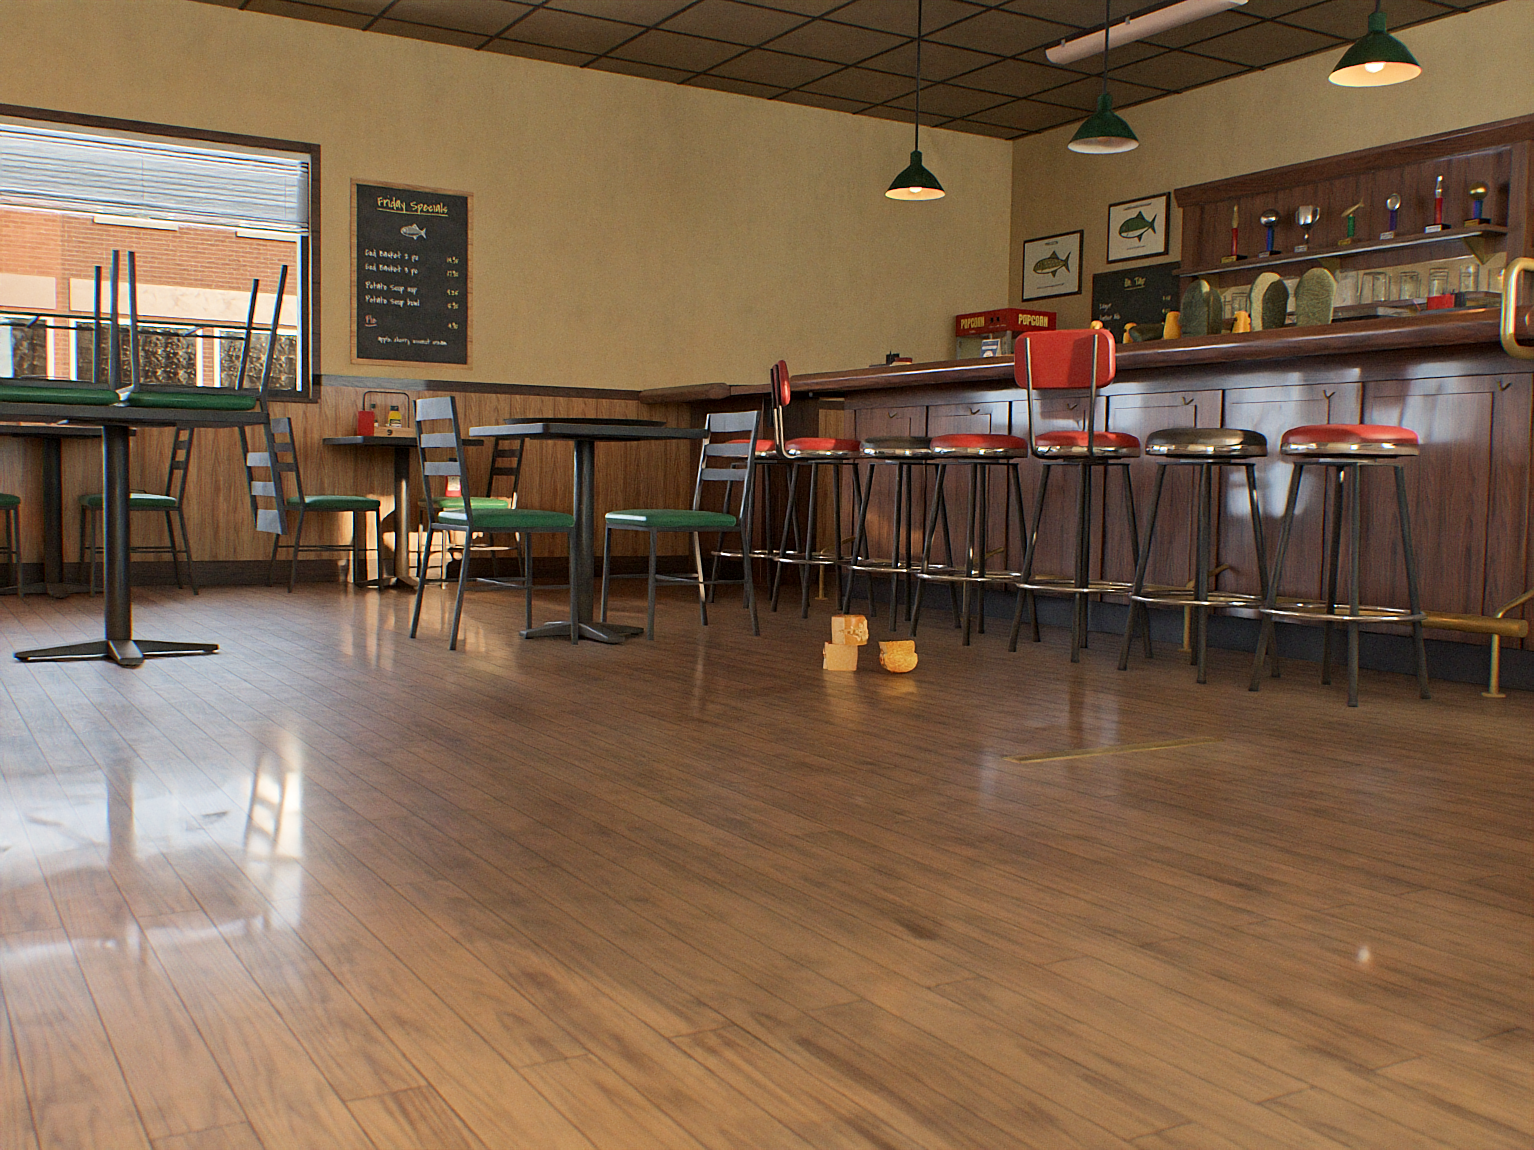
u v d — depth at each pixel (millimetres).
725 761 3061
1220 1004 1675
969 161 9782
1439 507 4615
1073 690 4215
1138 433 5712
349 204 7753
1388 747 3373
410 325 7946
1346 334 4486
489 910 1984
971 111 9181
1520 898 2136
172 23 7262
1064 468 6072
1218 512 5380
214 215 7429
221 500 7523
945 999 1674
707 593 7525
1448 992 1729
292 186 7614
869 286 9444
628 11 7333
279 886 2080
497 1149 1282
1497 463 4453
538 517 5038
